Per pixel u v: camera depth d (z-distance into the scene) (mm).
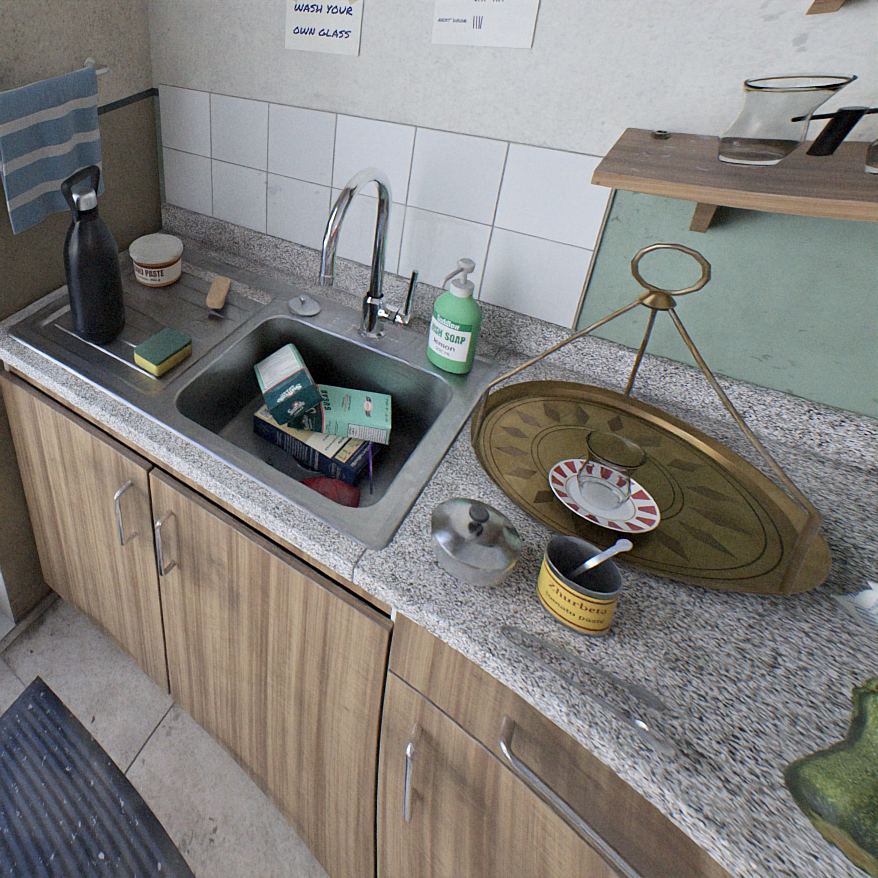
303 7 1201
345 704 995
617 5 905
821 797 654
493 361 1148
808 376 955
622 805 730
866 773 676
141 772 1413
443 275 1221
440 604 780
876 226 865
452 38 1053
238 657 1162
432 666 833
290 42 1246
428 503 904
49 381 1187
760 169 794
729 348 985
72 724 1489
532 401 1060
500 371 1130
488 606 777
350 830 1120
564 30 953
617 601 784
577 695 707
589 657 735
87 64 1356
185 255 1543
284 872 1300
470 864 936
